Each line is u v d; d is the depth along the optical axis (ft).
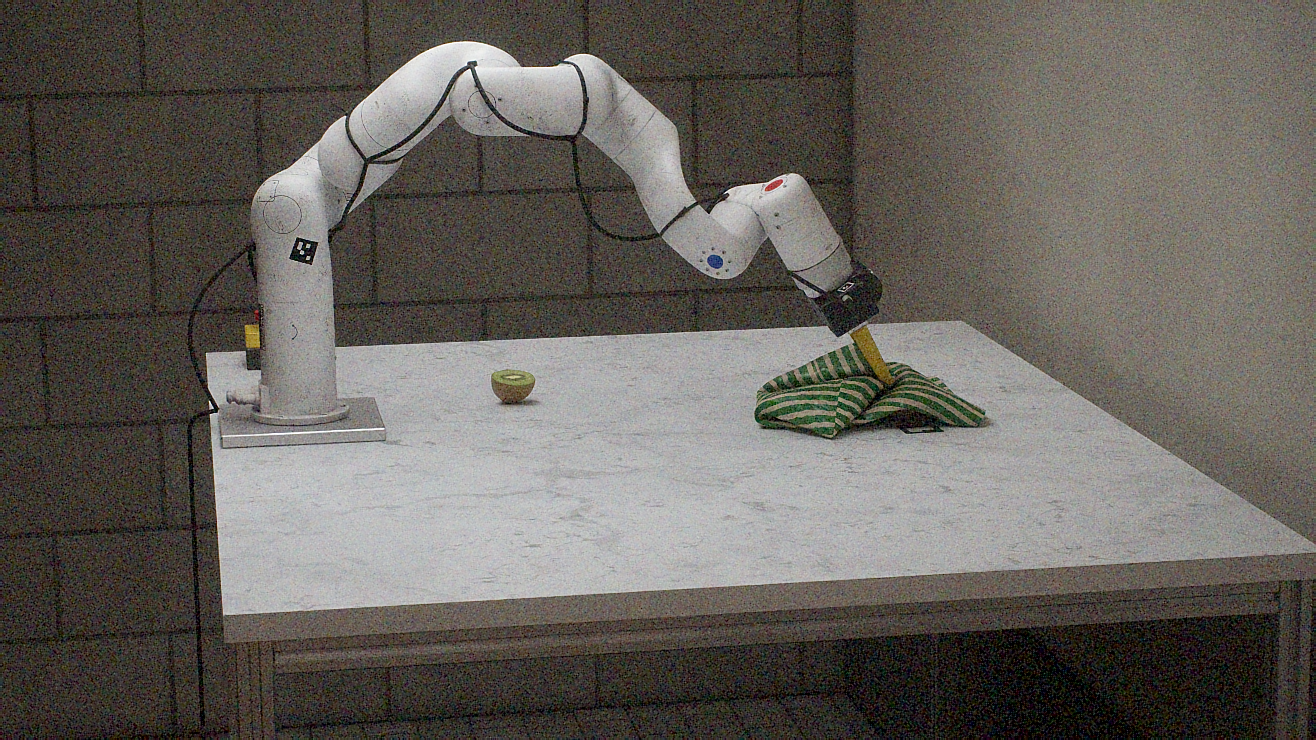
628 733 17.417
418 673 17.667
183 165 16.837
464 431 11.879
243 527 10.318
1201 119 11.531
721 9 17.204
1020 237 14.090
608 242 17.357
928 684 16.074
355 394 12.670
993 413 12.094
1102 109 12.756
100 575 17.215
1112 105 12.618
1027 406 12.226
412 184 17.087
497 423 12.026
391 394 12.660
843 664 18.130
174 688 17.424
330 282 11.829
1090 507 10.447
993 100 14.447
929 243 15.808
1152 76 12.085
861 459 11.269
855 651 17.826
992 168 14.520
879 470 11.077
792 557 9.802
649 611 9.418
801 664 18.082
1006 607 9.660
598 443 11.618
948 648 14.492
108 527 17.168
